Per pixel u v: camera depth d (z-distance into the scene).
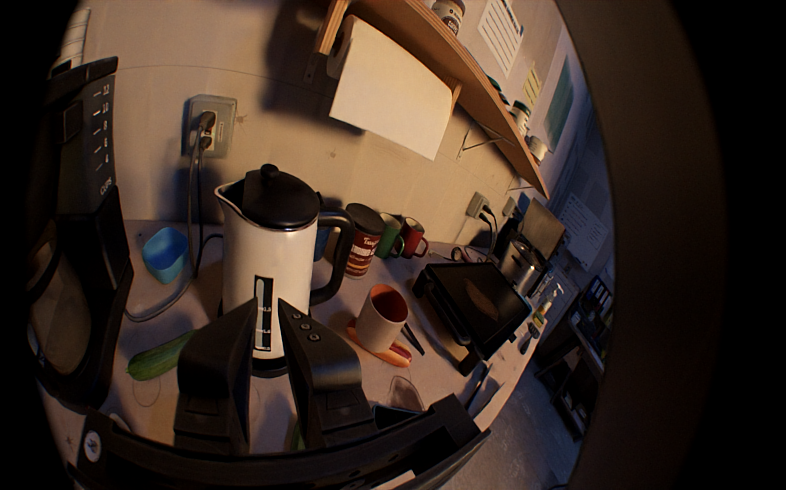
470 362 0.441
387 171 0.634
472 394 0.421
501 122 0.466
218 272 0.354
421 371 0.421
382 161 0.606
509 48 0.552
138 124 0.202
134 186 0.250
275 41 0.307
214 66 0.264
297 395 0.087
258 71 0.324
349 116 0.309
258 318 0.233
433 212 0.852
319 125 0.462
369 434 0.057
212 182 0.387
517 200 1.261
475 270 0.753
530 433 1.385
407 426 0.063
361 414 0.062
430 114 0.377
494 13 0.446
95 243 0.096
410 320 0.523
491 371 0.501
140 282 0.221
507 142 0.615
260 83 0.340
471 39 0.487
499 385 0.471
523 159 0.643
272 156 0.442
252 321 0.099
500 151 0.866
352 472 0.051
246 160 0.412
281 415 0.249
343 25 0.271
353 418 0.060
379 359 0.402
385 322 0.331
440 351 0.486
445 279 0.595
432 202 0.816
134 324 0.174
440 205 0.851
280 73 0.351
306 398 0.088
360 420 0.060
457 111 0.628
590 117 1.501
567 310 2.204
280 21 0.287
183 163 0.320
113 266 0.138
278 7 0.267
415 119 0.367
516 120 0.529
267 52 0.312
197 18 0.185
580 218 2.062
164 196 0.319
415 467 0.075
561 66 0.741
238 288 0.217
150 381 0.151
